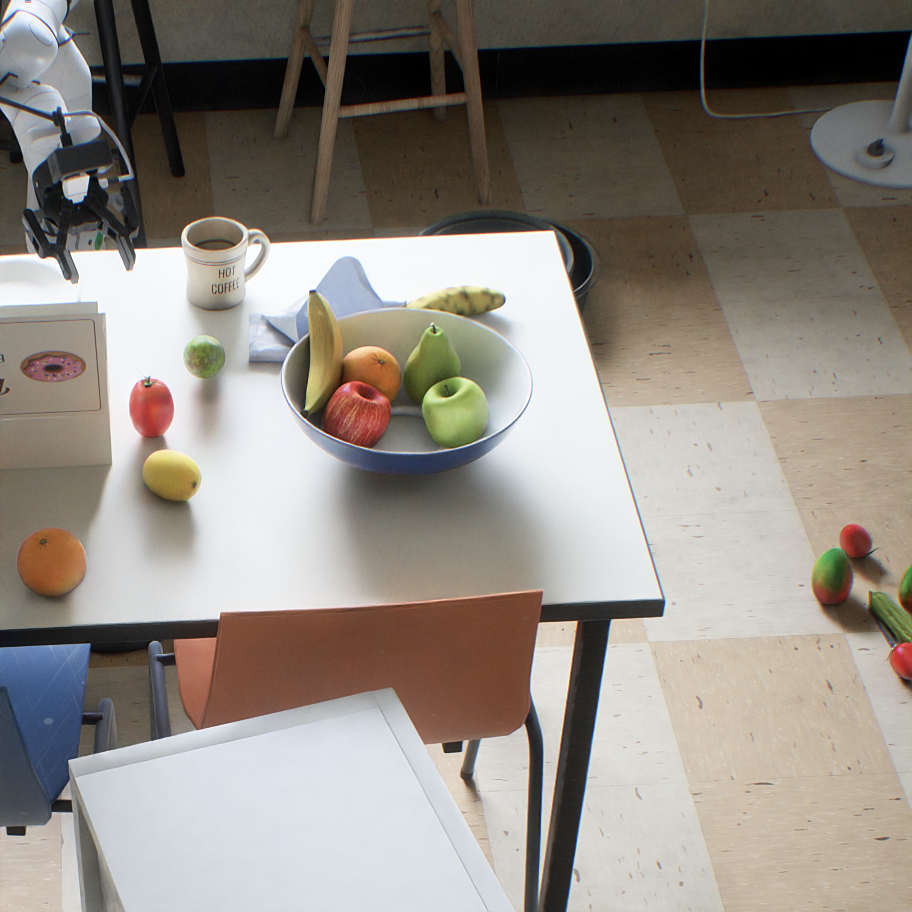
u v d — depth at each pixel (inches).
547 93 183.23
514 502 100.17
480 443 97.30
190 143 179.45
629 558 97.21
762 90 183.08
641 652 135.26
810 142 177.04
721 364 156.11
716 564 140.89
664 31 179.99
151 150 178.83
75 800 88.64
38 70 107.42
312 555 97.92
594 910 120.77
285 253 115.14
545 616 95.58
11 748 92.76
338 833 84.89
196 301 111.48
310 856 84.09
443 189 173.48
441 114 180.35
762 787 126.97
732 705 131.79
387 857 83.95
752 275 163.89
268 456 103.03
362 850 84.23
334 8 177.43
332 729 88.91
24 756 93.36
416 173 175.27
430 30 173.86
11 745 92.53
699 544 142.32
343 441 100.49
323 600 95.77
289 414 105.29
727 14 179.15
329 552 98.03
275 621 91.81
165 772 87.44
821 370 155.30
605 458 102.27
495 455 102.64
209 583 96.76
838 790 126.65
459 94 166.21
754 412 152.06
